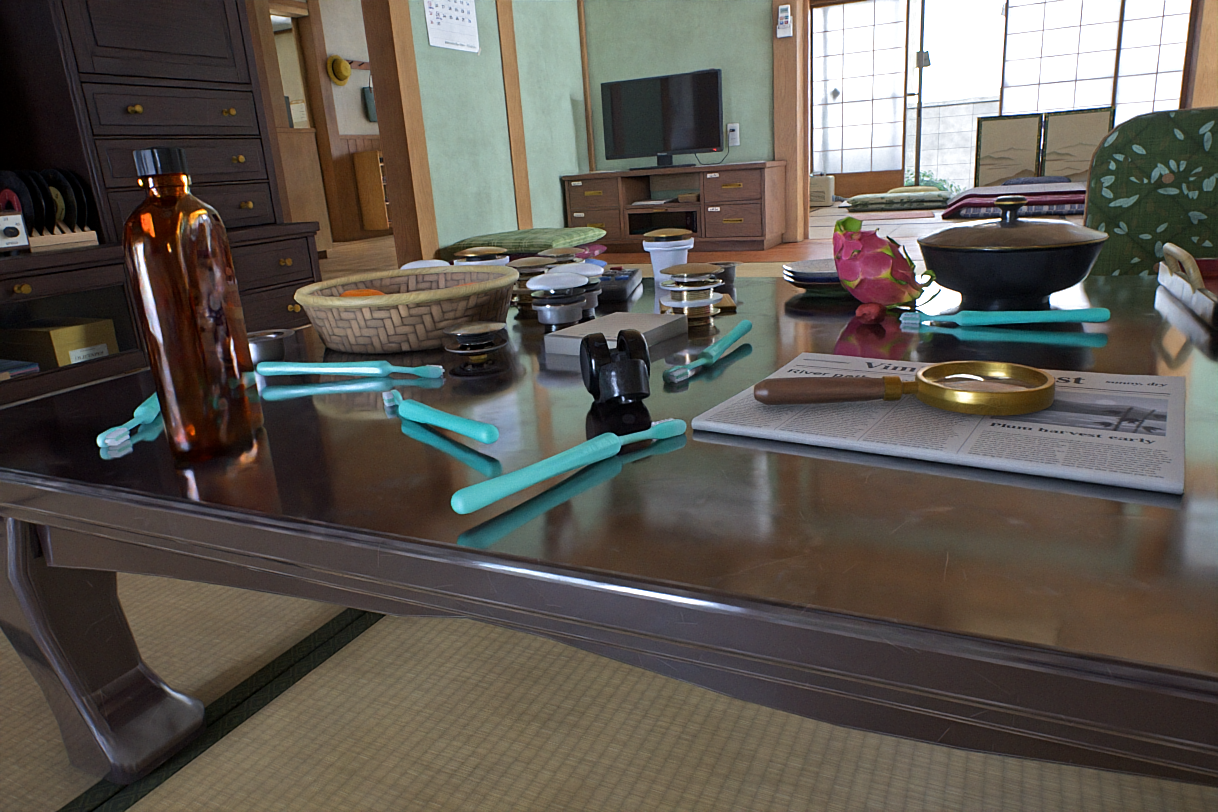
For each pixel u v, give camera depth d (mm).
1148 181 1551
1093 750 346
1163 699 283
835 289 1046
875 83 7965
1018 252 848
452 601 439
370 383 765
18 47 2034
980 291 895
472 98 4168
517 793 720
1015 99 7499
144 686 786
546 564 393
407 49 3694
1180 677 282
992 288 882
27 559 682
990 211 5533
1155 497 416
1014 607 328
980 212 5559
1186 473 442
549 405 653
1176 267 891
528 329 971
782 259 4173
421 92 3815
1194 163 1514
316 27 7116
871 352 748
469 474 515
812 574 364
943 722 372
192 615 1063
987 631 313
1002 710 312
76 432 672
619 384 607
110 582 758
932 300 972
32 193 1965
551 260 1098
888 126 8023
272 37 5481
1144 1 6926
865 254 917
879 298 926
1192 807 655
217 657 963
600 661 903
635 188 5013
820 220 6305
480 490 443
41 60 2010
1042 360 682
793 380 574
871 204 6841
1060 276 861
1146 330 757
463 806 709
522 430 595
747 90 4792
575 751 766
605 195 4898
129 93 2131
